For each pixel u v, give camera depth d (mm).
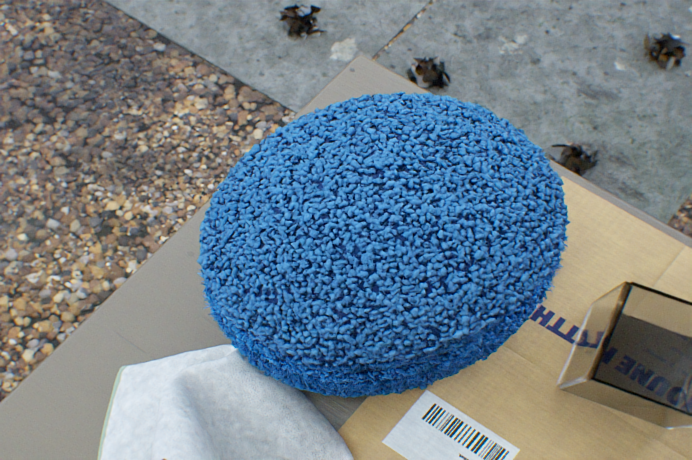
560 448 544
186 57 1478
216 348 555
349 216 433
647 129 1415
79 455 549
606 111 1428
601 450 543
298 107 1436
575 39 1479
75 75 1467
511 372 562
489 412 552
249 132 1424
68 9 1516
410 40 1482
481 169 454
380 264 425
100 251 1350
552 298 580
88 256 1347
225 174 1397
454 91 1444
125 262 1343
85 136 1424
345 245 429
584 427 548
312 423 534
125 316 582
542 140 1410
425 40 1482
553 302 579
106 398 562
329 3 1511
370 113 473
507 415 551
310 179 447
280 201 446
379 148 453
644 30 1485
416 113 472
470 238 434
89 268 1340
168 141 1419
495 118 488
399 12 1503
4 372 1281
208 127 1428
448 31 1488
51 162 1407
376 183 438
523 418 551
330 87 645
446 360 487
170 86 1457
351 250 428
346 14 1502
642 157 1397
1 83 1462
